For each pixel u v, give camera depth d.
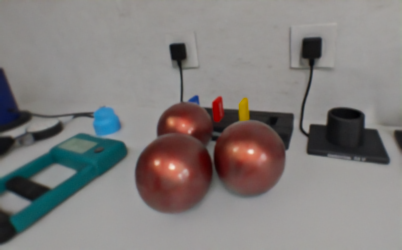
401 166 0.353
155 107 0.674
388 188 0.314
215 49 0.550
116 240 0.276
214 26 0.532
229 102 0.583
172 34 0.567
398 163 0.360
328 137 0.410
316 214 0.286
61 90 0.800
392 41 0.422
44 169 0.428
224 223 0.285
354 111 0.413
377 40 0.430
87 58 0.707
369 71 0.451
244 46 0.522
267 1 0.475
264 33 0.498
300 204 0.302
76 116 0.631
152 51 0.615
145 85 0.661
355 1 0.422
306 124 0.502
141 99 0.683
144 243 0.269
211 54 0.557
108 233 0.286
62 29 0.704
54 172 0.416
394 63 0.432
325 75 0.482
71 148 0.420
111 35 0.646
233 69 0.550
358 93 0.470
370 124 0.481
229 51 0.539
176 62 0.589
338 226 0.268
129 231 0.286
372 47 0.436
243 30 0.511
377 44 0.432
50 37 0.734
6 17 0.777
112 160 0.408
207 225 0.284
